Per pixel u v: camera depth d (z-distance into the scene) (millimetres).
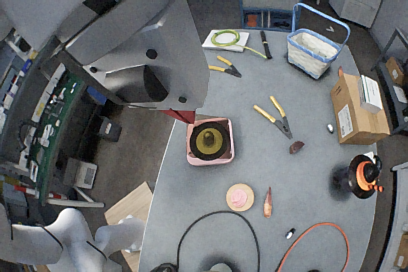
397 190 600
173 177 442
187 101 108
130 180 1295
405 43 495
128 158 1397
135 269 473
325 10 1869
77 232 257
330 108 424
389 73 945
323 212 312
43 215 1302
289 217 332
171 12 57
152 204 417
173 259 334
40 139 658
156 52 65
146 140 1437
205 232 359
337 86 389
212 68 580
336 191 324
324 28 1648
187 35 77
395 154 807
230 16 2087
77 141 1456
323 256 253
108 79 81
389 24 882
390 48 1039
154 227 385
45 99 919
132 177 1304
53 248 143
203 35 1966
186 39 76
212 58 614
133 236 467
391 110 975
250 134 449
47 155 688
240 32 631
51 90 976
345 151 360
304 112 440
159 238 368
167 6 59
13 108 555
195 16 2303
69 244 215
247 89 515
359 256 205
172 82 88
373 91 268
